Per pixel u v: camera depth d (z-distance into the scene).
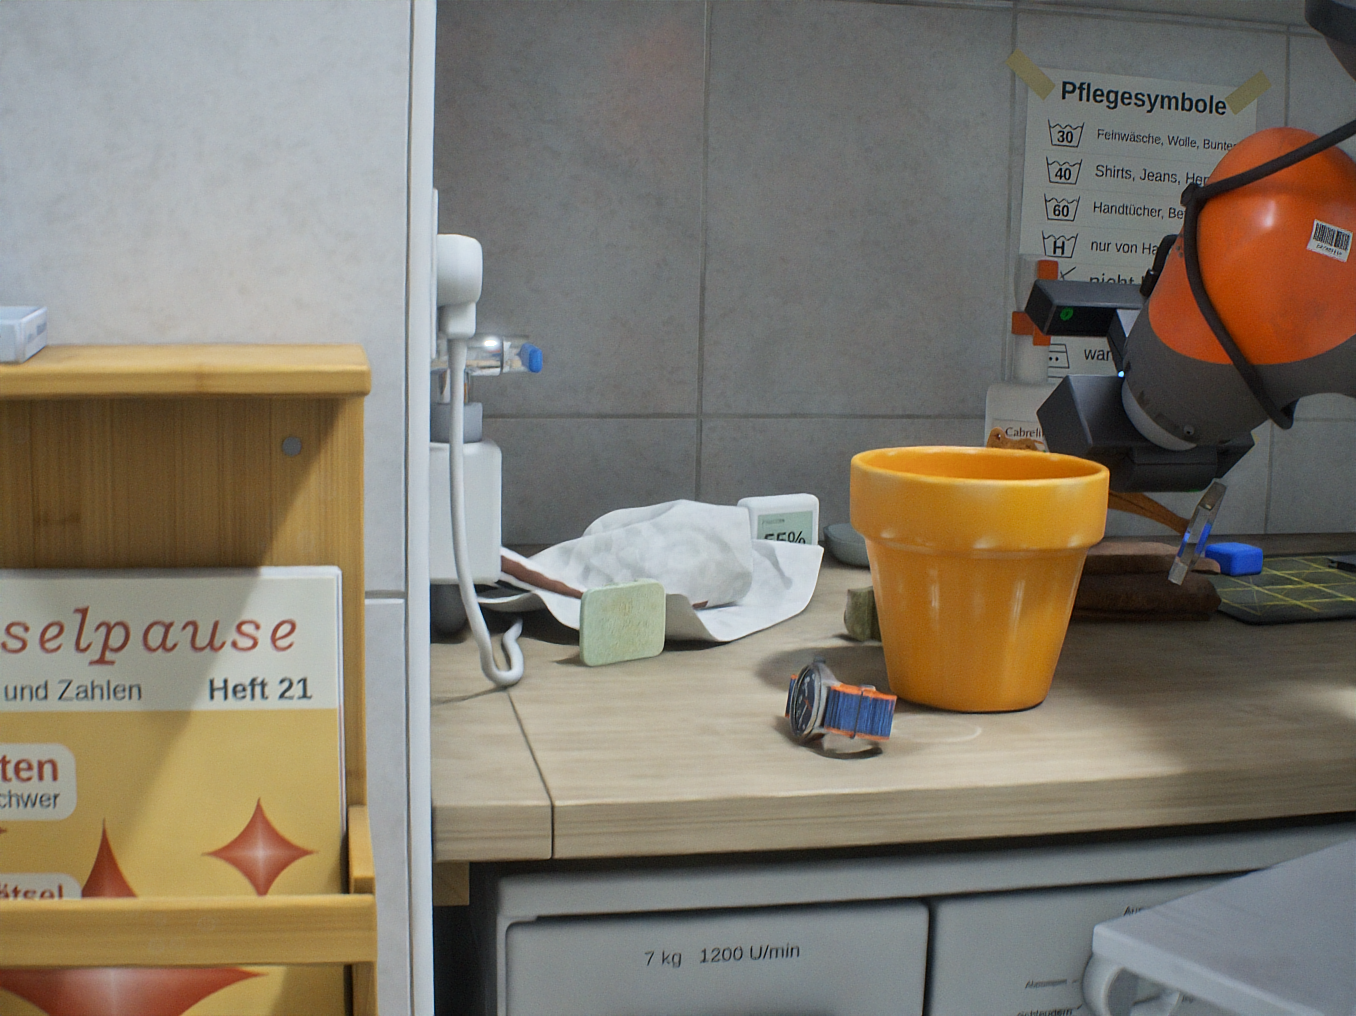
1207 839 0.963
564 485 1.486
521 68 1.430
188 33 0.752
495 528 1.120
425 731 0.820
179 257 0.766
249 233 0.770
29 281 0.755
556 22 1.429
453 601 1.140
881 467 1.077
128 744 0.759
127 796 0.760
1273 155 0.999
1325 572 1.413
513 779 0.881
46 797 0.753
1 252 0.751
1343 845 0.738
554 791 0.865
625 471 1.494
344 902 0.712
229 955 0.706
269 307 0.776
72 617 0.752
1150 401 1.118
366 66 0.768
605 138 1.450
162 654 0.760
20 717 0.750
